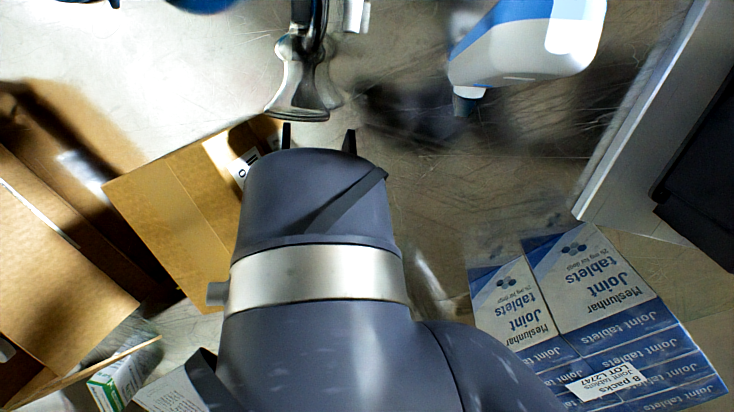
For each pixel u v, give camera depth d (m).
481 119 0.265
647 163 0.245
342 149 0.195
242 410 0.088
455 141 0.277
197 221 0.273
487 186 0.291
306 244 0.115
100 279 0.347
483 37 0.136
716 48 0.207
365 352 0.101
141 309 0.459
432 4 0.235
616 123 0.250
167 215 0.275
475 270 0.334
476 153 0.279
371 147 0.292
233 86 0.288
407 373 0.103
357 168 0.155
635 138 0.239
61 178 0.371
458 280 0.343
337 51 0.260
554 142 0.264
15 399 0.368
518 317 0.267
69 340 0.318
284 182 0.141
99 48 0.292
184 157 0.246
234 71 0.281
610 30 0.224
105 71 0.302
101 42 0.290
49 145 0.352
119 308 0.351
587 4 0.103
